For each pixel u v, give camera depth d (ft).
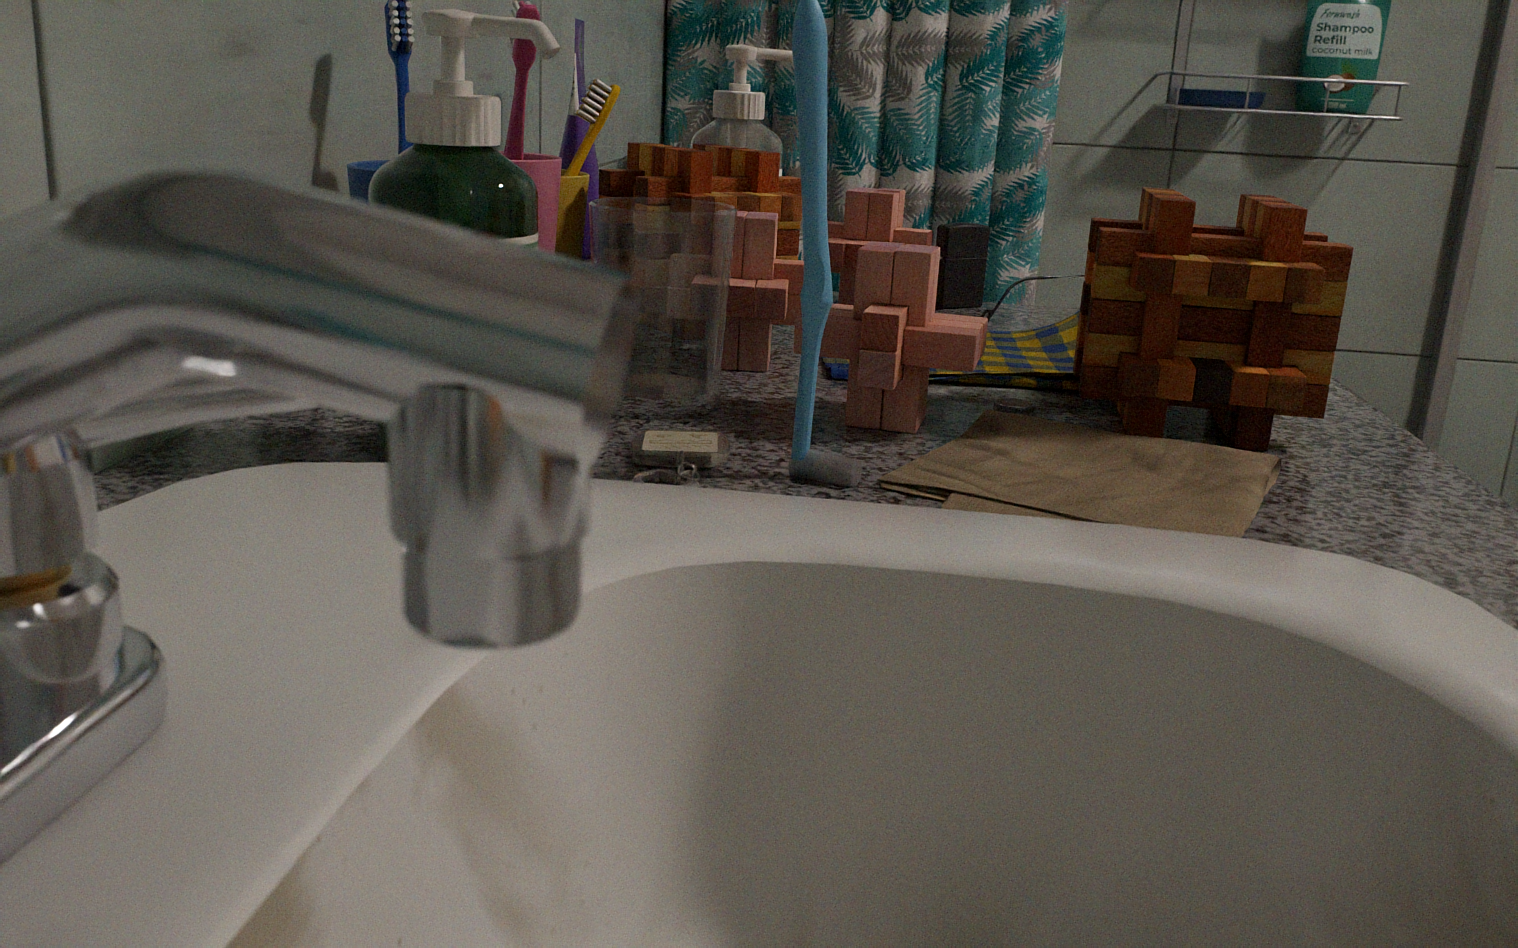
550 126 3.439
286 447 1.727
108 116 1.560
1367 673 1.132
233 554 1.210
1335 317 1.898
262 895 0.746
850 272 2.885
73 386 0.580
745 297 2.184
